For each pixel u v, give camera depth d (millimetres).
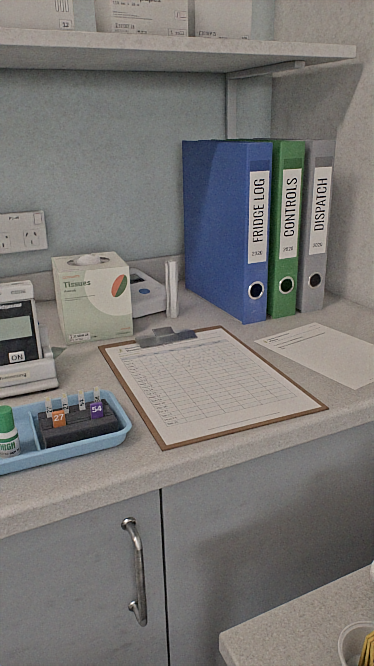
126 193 1107
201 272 1059
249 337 884
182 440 595
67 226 1077
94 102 1020
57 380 749
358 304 1031
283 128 1158
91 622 620
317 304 998
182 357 806
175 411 655
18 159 995
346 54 883
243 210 868
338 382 727
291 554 742
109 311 872
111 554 598
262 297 936
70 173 1045
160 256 1183
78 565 582
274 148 868
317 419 644
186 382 728
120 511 583
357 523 786
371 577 539
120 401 689
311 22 1019
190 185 1034
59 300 877
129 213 1125
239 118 1161
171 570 648
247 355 808
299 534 734
